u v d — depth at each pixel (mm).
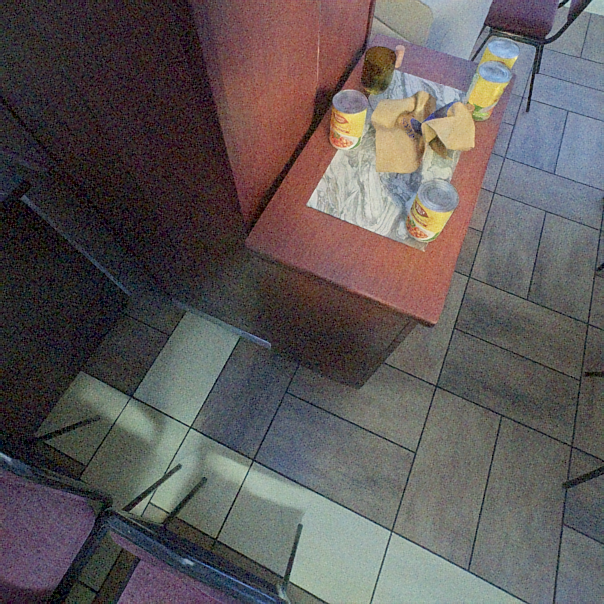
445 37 1500
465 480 1481
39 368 1352
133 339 1689
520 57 2643
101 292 1504
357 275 706
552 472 1503
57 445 1494
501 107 917
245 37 509
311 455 1505
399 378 1648
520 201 2089
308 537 1385
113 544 1360
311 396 1605
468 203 787
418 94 855
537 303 1822
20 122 803
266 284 916
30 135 835
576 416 1599
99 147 757
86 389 1589
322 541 1381
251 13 500
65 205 1199
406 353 1697
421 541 1390
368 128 870
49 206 1292
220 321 1700
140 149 693
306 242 734
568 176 2178
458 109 796
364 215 763
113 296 1586
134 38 464
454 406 1602
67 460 1472
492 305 1810
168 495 1430
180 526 1389
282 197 779
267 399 1594
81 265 1346
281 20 580
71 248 1272
